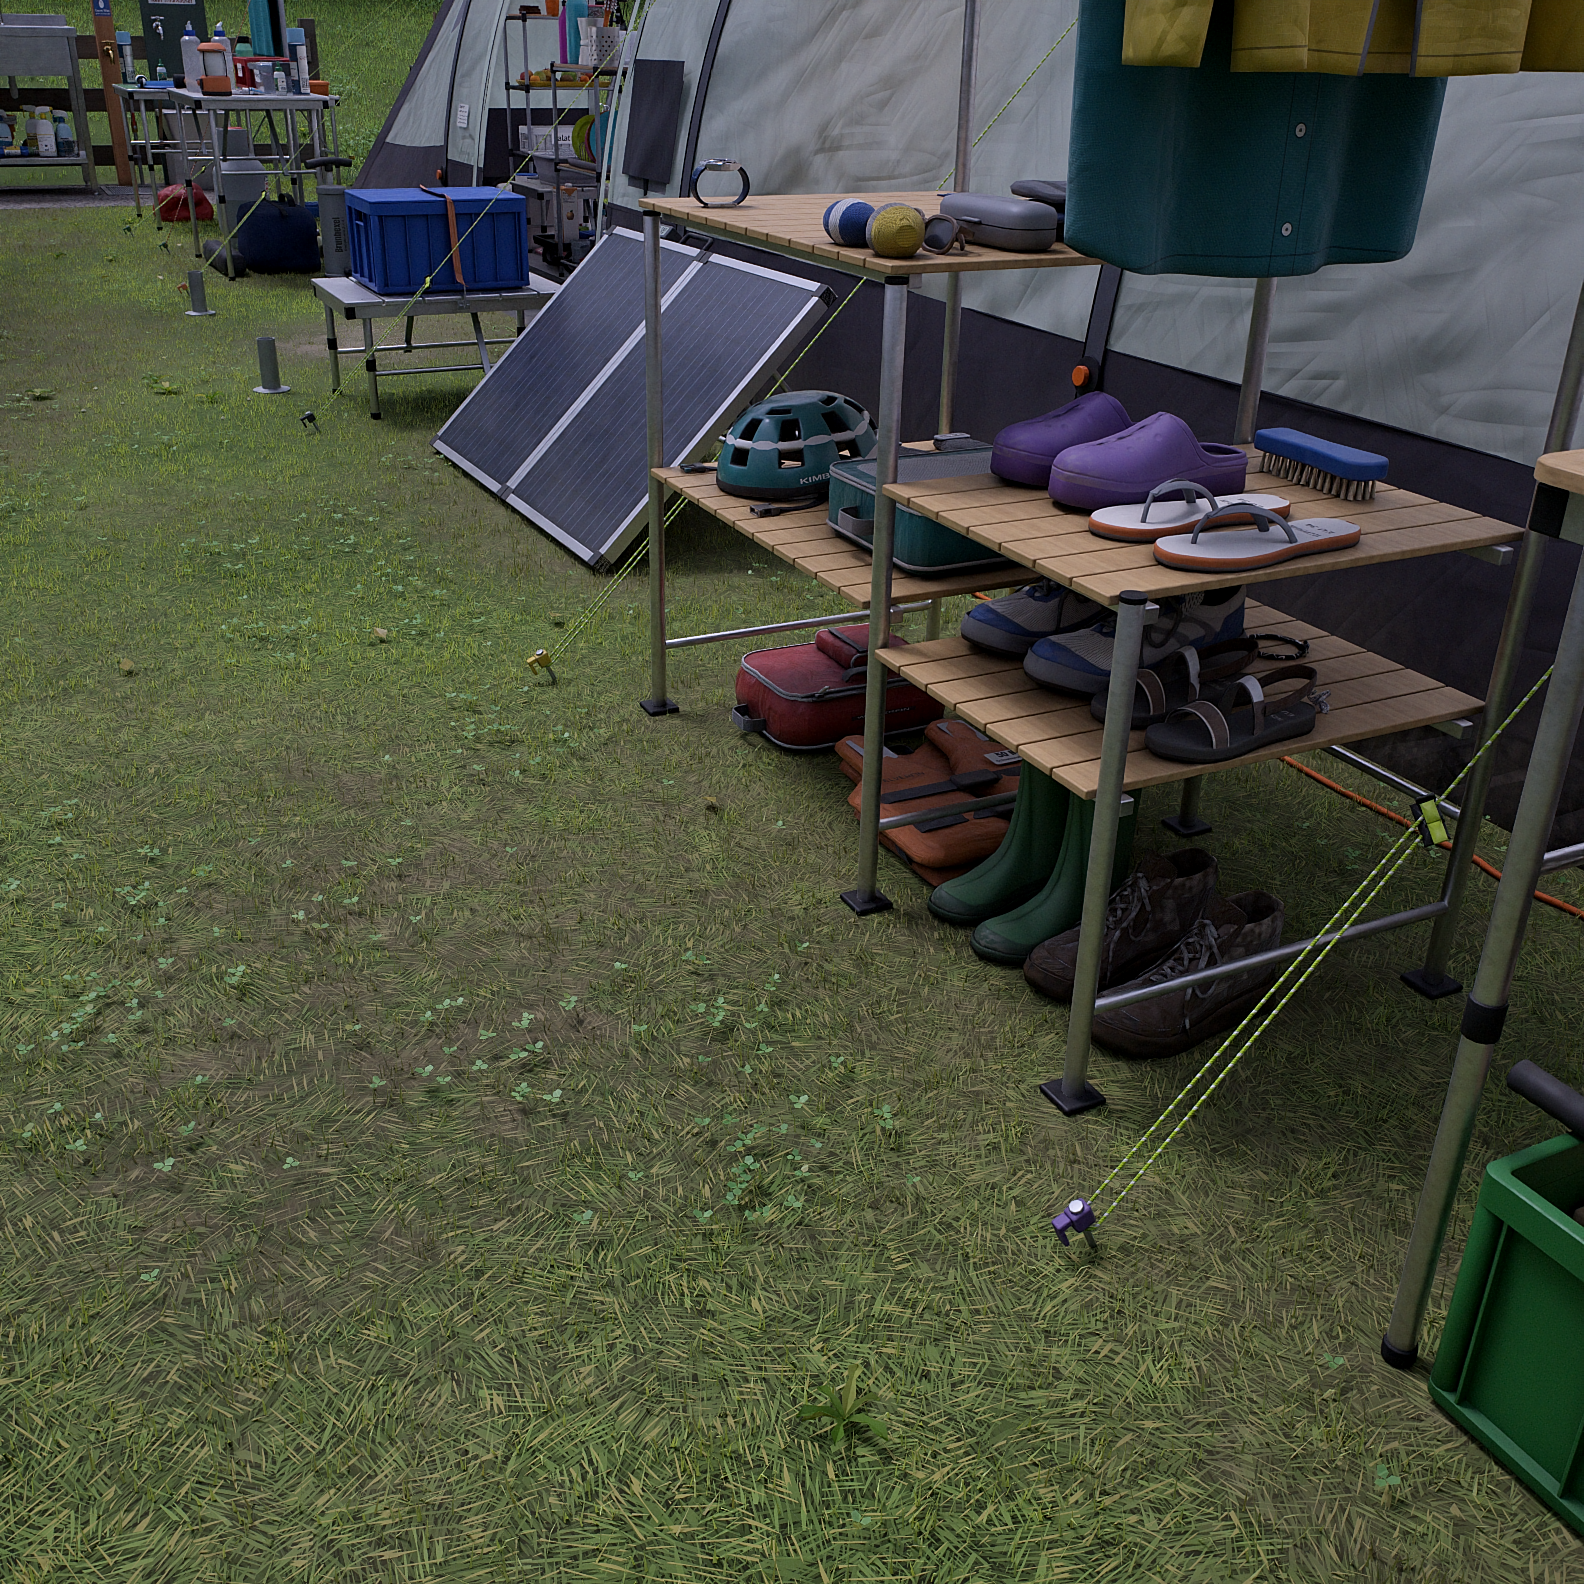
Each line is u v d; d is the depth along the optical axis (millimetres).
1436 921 1669
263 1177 1385
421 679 2443
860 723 2217
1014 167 2868
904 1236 1333
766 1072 1539
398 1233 1324
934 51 3151
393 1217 1329
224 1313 1238
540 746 2225
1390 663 1676
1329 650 1708
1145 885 1667
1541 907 1865
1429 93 1401
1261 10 1149
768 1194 1378
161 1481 1095
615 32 5672
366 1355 1202
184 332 5051
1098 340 2648
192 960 1701
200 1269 1281
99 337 4953
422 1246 1311
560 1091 1473
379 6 12796
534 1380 1172
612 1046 1573
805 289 2959
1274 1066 1565
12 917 1775
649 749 2223
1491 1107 1511
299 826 1989
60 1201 1352
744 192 1980
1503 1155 1446
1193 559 1354
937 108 3120
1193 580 1340
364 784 2102
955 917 1788
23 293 5744
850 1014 1633
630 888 1863
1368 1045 1601
